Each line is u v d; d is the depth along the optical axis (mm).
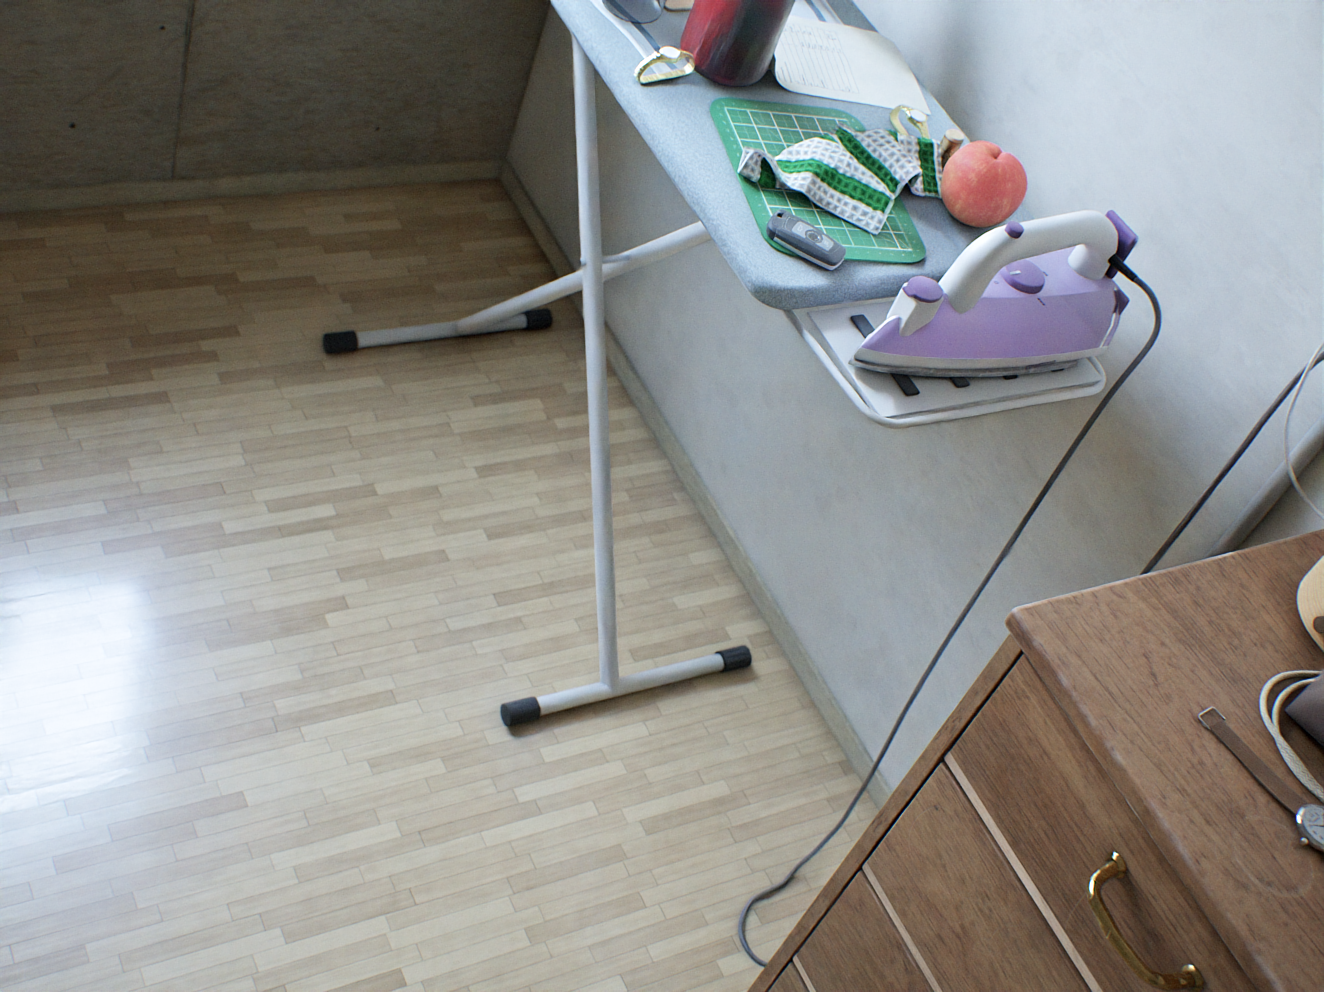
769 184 1631
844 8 1921
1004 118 1880
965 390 1559
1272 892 1187
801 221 1588
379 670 2195
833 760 2315
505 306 2474
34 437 2283
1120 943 1212
